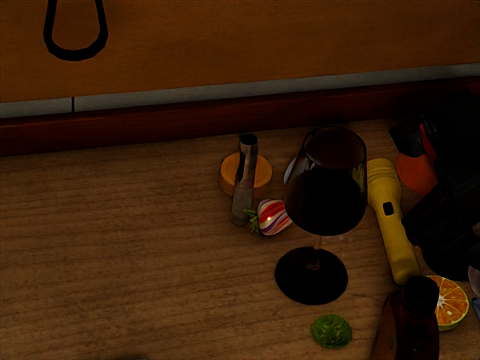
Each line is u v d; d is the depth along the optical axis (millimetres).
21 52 1245
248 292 1226
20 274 1197
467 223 1042
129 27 1270
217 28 1311
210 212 1311
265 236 1295
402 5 1380
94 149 1363
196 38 1310
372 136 1462
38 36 1239
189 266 1242
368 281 1265
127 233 1266
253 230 1299
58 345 1134
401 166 1415
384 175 1342
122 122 1351
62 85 1292
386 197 1326
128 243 1254
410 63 1447
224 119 1401
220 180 1342
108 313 1175
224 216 1309
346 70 1419
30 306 1166
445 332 1225
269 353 1167
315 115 1447
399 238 1281
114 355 1135
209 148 1396
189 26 1296
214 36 1317
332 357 1175
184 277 1229
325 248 1295
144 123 1363
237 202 1280
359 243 1309
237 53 1345
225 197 1334
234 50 1340
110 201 1300
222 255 1262
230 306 1207
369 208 1357
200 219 1300
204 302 1206
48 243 1236
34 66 1263
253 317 1200
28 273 1200
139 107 1359
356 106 1460
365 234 1322
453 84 1494
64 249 1233
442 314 1209
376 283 1265
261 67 1371
